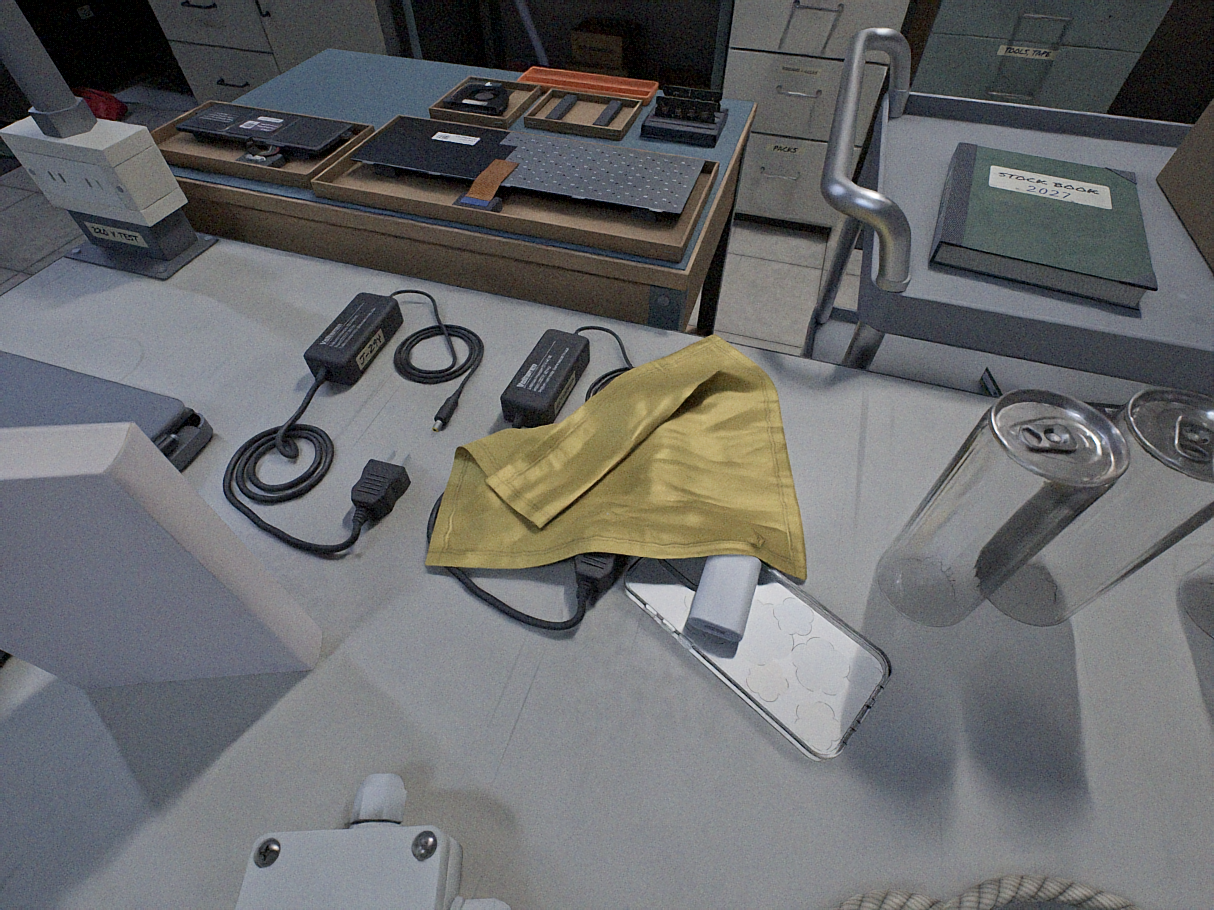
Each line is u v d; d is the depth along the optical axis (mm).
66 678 327
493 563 384
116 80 2822
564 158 608
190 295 575
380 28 1880
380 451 452
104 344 529
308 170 624
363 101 746
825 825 298
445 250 590
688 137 666
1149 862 289
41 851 291
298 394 490
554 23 2343
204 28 2053
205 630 298
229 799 305
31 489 206
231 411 478
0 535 224
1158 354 447
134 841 294
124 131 534
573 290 577
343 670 347
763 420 471
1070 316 492
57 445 210
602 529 383
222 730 326
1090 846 293
